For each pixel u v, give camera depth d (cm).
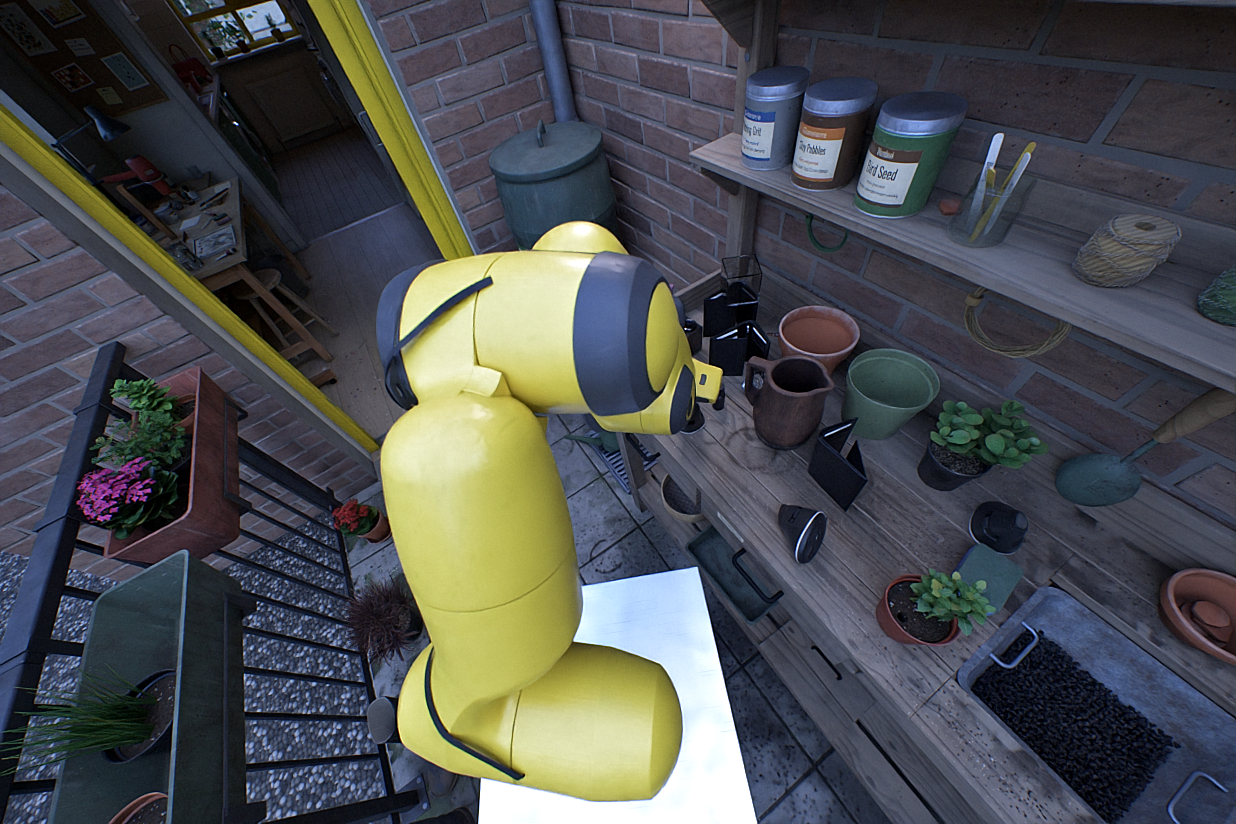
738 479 83.8
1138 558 65.2
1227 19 39.9
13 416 121.6
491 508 21.5
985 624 63.3
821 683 114.5
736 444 88.7
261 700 157.1
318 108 557.4
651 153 124.9
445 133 134.6
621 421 64.5
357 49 133.1
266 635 115.1
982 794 52.9
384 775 125.8
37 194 104.6
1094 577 64.7
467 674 26.4
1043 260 51.8
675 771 58.6
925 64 60.6
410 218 385.7
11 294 106.8
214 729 69.1
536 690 33.2
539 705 32.5
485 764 32.3
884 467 80.5
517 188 124.1
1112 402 62.7
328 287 333.6
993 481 75.7
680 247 137.9
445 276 26.2
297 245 379.2
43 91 258.9
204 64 490.4
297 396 177.9
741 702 133.6
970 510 73.4
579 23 121.8
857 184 68.6
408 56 118.9
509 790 60.2
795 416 75.8
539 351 23.5
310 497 179.4
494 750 31.9
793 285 100.6
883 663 62.4
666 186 127.2
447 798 130.8
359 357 272.7
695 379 73.0
